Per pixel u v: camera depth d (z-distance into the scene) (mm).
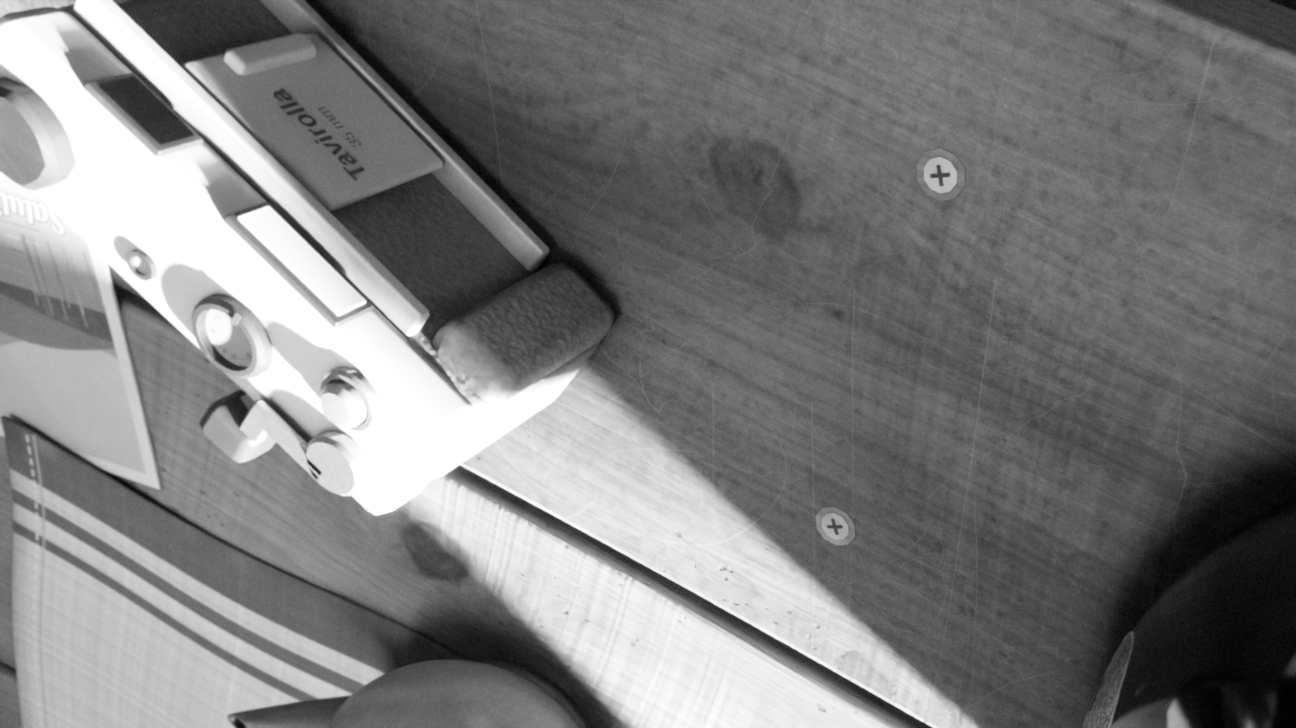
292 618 456
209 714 501
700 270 326
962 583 333
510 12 317
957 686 348
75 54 294
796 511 346
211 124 300
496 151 337
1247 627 237
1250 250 266
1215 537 297
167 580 474
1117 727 255
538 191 336
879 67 283
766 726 386
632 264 334
